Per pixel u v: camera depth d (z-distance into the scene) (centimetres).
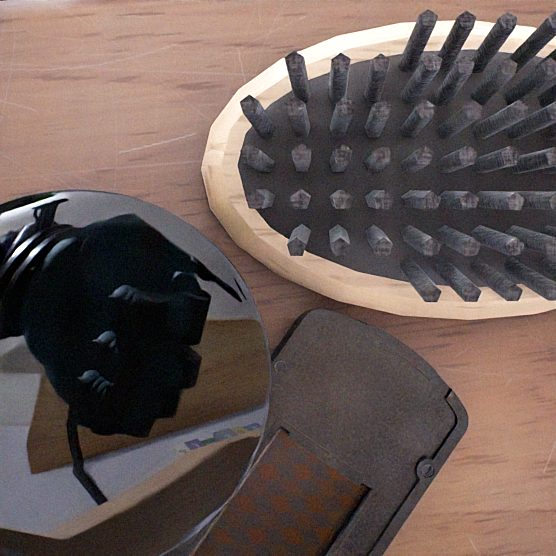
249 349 11.8
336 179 15.2
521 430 17.4
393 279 15.7
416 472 16.4
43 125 16.3
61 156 16.4
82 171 16.4
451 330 17.2
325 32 17.1
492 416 17.3
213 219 16.7
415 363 16.4
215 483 11.7
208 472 11.7
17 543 11.3
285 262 15.5
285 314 16.8
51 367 11.5
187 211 16.6
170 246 11.7
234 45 16.8
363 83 15.4
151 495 11.6
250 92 15.6
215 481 11.7
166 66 16.7
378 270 15.6
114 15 16.6
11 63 16.3
